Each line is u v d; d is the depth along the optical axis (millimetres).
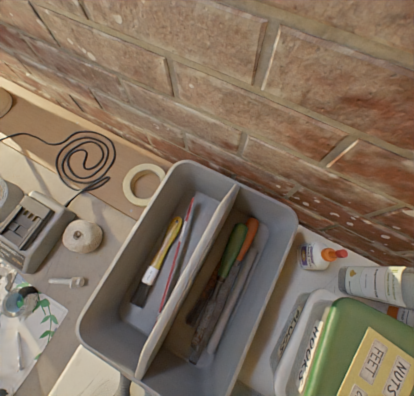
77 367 416
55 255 499
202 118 323
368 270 373
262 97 234
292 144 275
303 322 356
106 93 417
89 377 411
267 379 406
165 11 199
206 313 425
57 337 447
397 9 124
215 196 501
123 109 435
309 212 423
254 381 405
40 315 459
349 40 151
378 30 137
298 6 146
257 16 166
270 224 475
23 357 436
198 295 451
